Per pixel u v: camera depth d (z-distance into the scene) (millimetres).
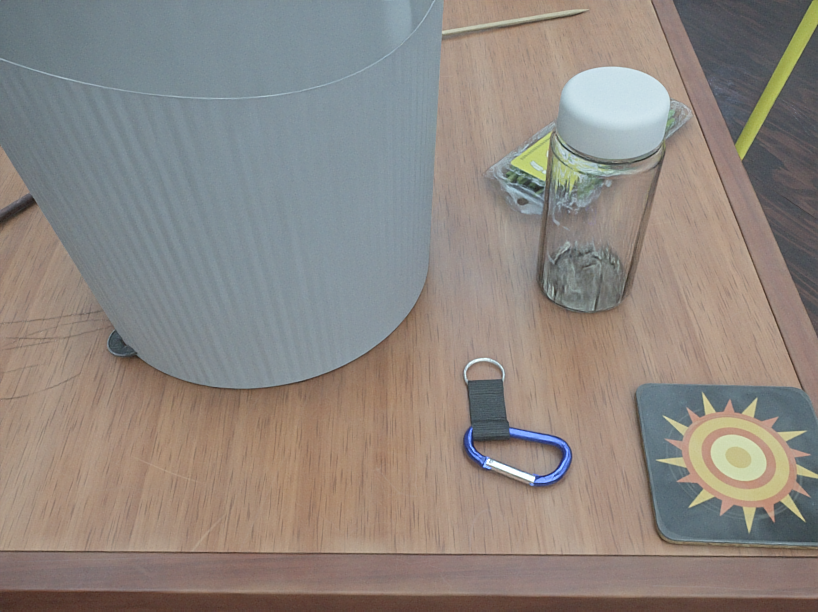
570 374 472
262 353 444
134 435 454
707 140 625
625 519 406
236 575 392
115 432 456
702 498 406
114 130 318
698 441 429
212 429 454
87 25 281
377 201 401
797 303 502
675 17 762
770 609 385
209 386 476
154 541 408
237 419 459
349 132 354
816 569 383
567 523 406
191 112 312
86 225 378
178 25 283
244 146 331
